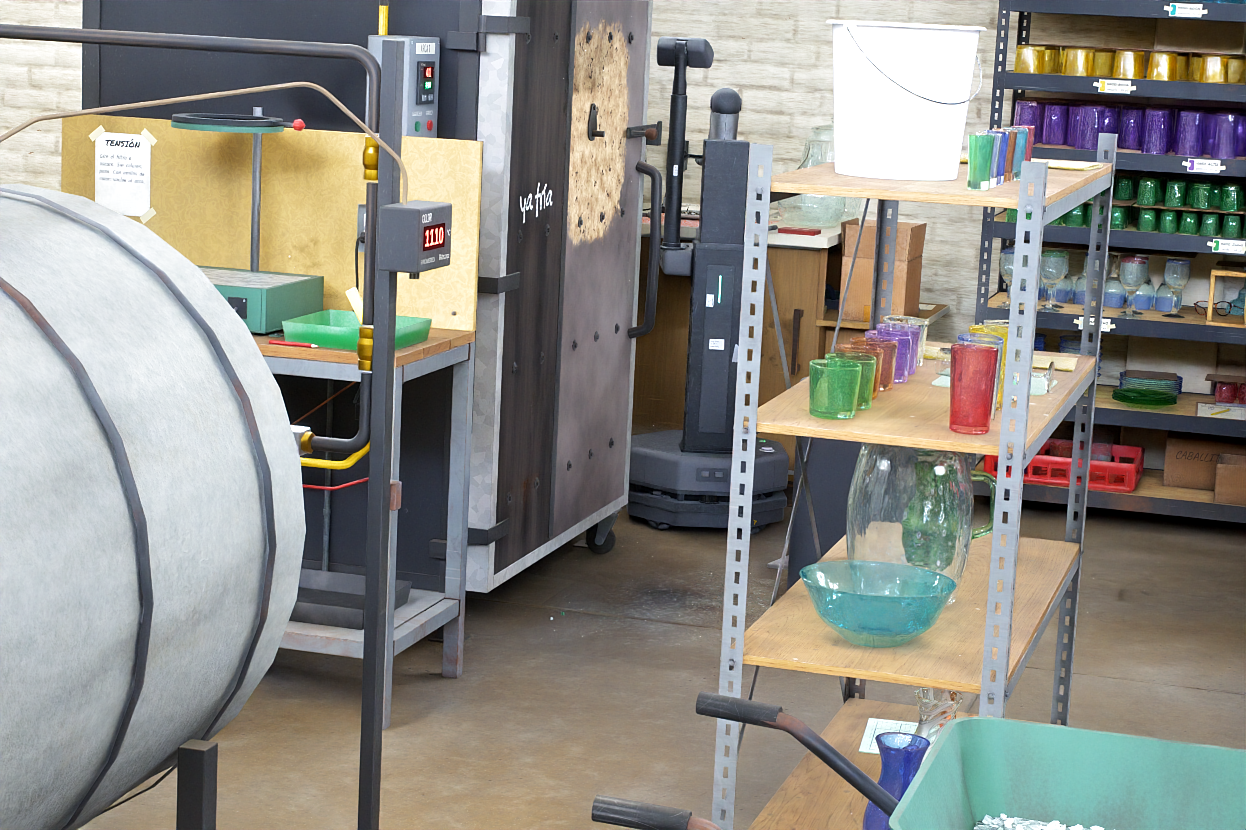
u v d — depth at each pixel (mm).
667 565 7107
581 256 6601
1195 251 7710
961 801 3505
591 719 5546
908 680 3979
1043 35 8323
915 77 4071
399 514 6137
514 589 6727
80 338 2859
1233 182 7823
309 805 4870
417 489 6112
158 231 5894
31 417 2675
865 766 4782
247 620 3138
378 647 3458
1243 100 7597
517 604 6573
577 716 5563
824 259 7856
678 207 7487
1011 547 3891
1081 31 8290
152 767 3113
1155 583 7189
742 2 8613
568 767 5191
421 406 6074
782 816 4461
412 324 5398
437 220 3351
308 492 6203
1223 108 8018
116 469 2798
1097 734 3577
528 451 6320
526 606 6546
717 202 7428
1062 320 7865
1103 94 8295
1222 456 8013
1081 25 8281
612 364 6989
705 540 7465
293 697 5603
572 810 4917
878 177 4122
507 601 6590
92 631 2707
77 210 3216
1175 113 8184
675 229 7496
